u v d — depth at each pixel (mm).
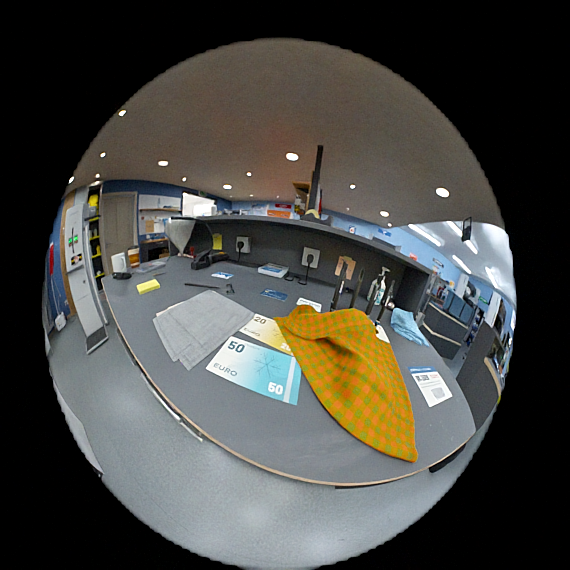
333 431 114
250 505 285
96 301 708
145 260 2124
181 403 111
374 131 531
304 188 1572
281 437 108
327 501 305
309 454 93
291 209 4422
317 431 115
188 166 1602
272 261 745
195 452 464
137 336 162
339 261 628
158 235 2362
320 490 374
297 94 399
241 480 406
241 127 870
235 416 119
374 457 78
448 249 1992
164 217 2445
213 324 235
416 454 53
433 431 70
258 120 770
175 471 311
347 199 2618
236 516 209
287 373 183
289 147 1258
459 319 1106
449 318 1190
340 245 598
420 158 446
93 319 651
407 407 123
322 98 391
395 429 99
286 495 358
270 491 374
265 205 4625
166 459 343
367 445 93
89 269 530
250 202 4737
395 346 267
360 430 105
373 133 563
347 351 192
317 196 1482
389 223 2893
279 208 4532
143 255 2100
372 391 131
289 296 429
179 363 155
